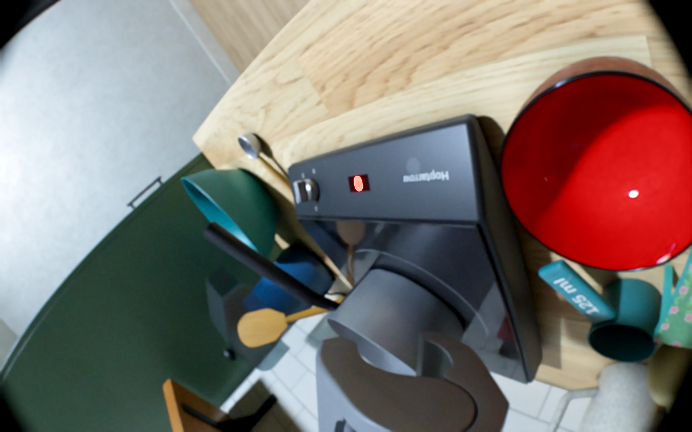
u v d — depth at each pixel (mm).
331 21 203
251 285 813
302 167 358
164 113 1679
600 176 137
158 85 1629
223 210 477
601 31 94
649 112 92
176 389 602
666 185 98
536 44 126
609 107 111
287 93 307
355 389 115
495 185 192
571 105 125
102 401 554
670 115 79
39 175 1223
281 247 865
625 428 164
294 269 645
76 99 1315
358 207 288
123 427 581
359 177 273
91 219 1456
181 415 506
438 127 192
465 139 177
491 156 187
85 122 1375
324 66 244
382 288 304
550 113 133
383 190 253
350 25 196
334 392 118
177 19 1625
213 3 1529
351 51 214
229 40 1734
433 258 248
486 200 184
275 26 1404
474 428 84
